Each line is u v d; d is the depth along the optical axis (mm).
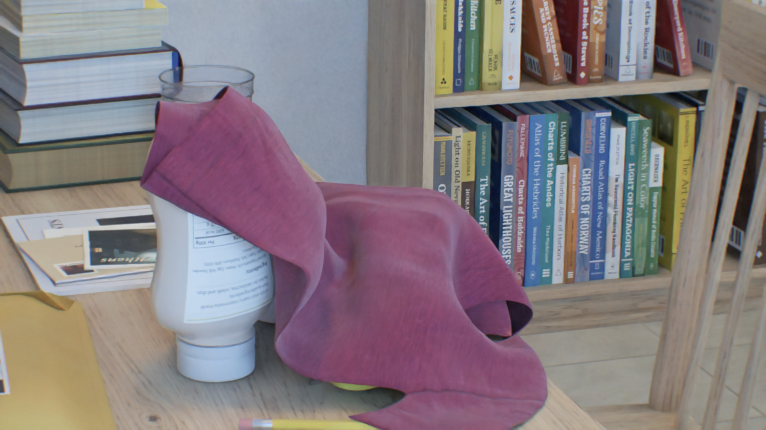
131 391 1357
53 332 1419
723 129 2056
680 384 2124
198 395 1352
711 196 2073
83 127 1819
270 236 1315
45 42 1786
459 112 3652
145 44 1828
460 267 1446
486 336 1464
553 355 3575
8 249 1644
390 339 1335
